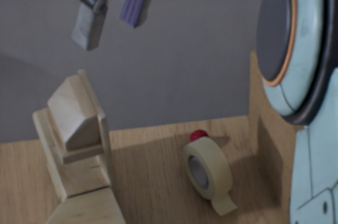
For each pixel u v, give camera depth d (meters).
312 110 0.315
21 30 1.044
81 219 0.760
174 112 1.167
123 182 0.888
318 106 0.313
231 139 0.926
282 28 0.316
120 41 1.079
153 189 0.880
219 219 0.850
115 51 1.087
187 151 0.858
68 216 0.763
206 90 1.152
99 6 0.603
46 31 1.051
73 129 0.740
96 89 1.121
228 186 0.846
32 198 0.876
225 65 1.130
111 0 1.038
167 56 1.105
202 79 1.139
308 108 0.315
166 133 0.936
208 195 0.856
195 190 0.877
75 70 1.096
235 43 1.109
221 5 1.068
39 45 1.063
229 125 0.941
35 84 1.100
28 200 0.875
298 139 0.329
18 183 0.891
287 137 0.794
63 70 1.093
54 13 1.037
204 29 1.087
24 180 0.894
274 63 0.322
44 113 0.786
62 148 0.754
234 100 1.171
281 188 0.845
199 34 1.091
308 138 0.319
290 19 0.312
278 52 0.319
